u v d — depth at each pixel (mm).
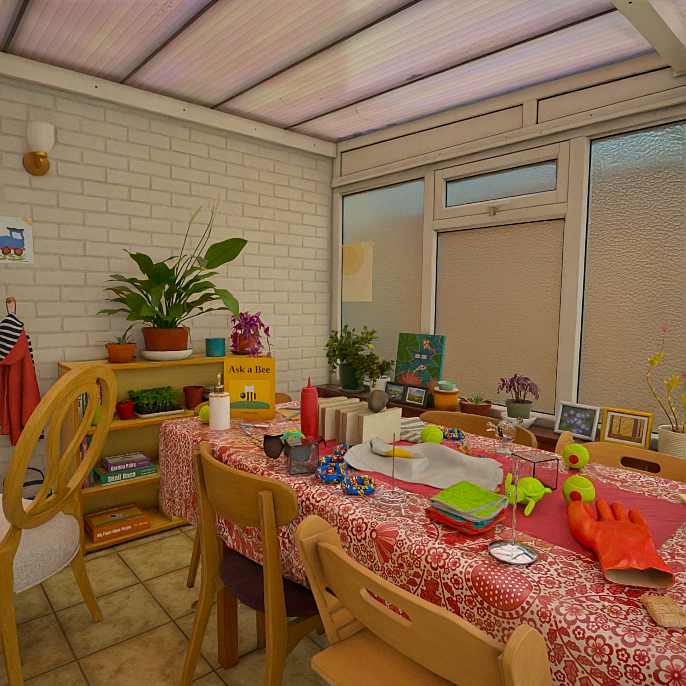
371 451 1464
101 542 2358
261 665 1618
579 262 2217
